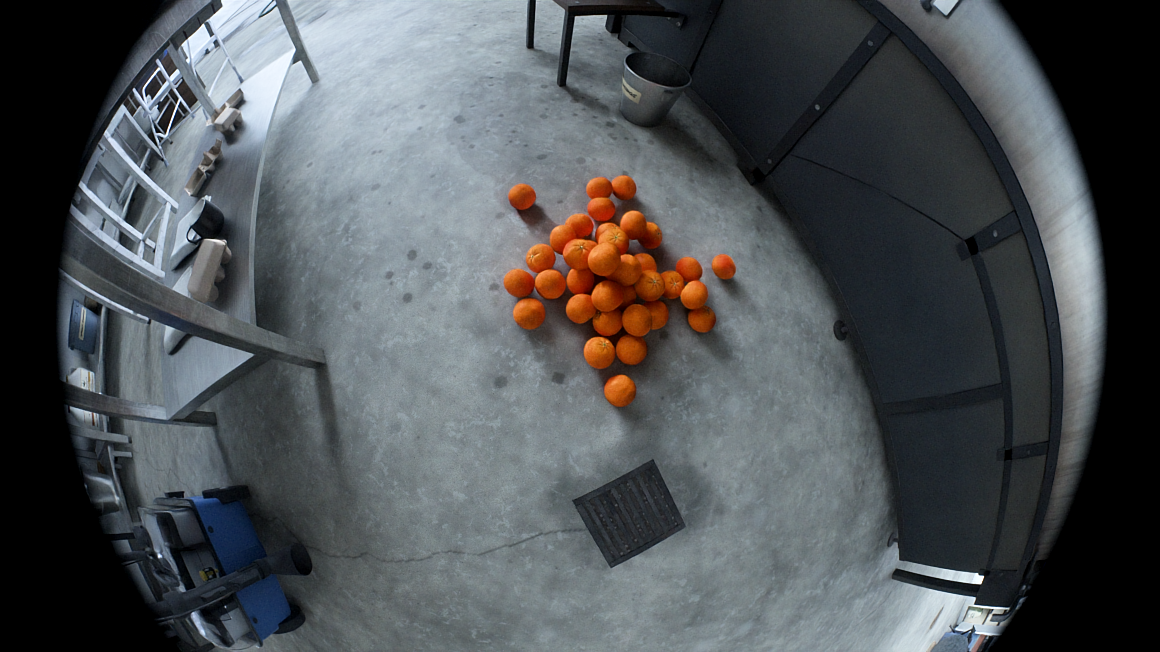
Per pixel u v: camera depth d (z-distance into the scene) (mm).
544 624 526
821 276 871
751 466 687
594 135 882
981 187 242
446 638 476
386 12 1055
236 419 523
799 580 605
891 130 406
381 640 433
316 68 885
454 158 803
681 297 715
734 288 805
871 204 552
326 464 557
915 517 533
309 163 747
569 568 578
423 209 751
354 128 800
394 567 517
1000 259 243
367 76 878
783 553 629
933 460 489
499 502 603
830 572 615
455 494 594
